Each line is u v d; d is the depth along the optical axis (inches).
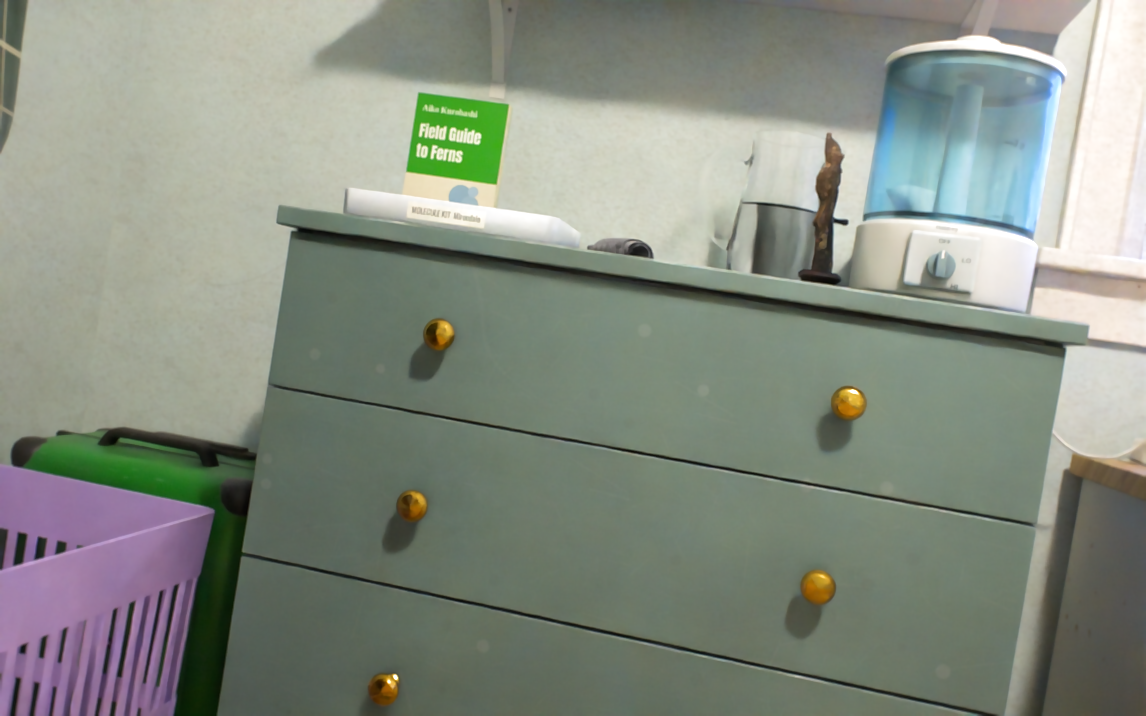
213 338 64.50
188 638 53.08
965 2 52.92
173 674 51.12
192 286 64.78
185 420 64.83
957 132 43.40
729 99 58.71
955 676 39.53
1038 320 38.59
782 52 58.18
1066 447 50.89
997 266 40.50
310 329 44.42
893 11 55.89
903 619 39.88
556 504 42.41
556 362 42.43
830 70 57.69
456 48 61.68
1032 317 38.63
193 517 48.83
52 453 54.92
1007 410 39.22
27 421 61.02
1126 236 54.50
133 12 64.49
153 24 65.35
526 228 43.72
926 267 40.37
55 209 60.45
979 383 39.41
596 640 42.08
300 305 44.50
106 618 43.37
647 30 59.59
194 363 64.73
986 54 40.35
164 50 65.20
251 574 44.87
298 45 63.54
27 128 57.20
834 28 57.66
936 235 40.50
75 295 63.42
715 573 41.21
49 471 54.65
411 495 42.27
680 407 41.49
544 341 42.53
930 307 39.30
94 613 42.44
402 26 62.31
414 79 62.16
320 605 44.28
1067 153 55.41
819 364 40.50
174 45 65.07
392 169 62.39
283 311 44.65
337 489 44.16
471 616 43.05
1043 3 51.38
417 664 43.47
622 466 41.91
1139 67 54.35
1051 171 55.55
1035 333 38.60
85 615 41.85
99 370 65.95
